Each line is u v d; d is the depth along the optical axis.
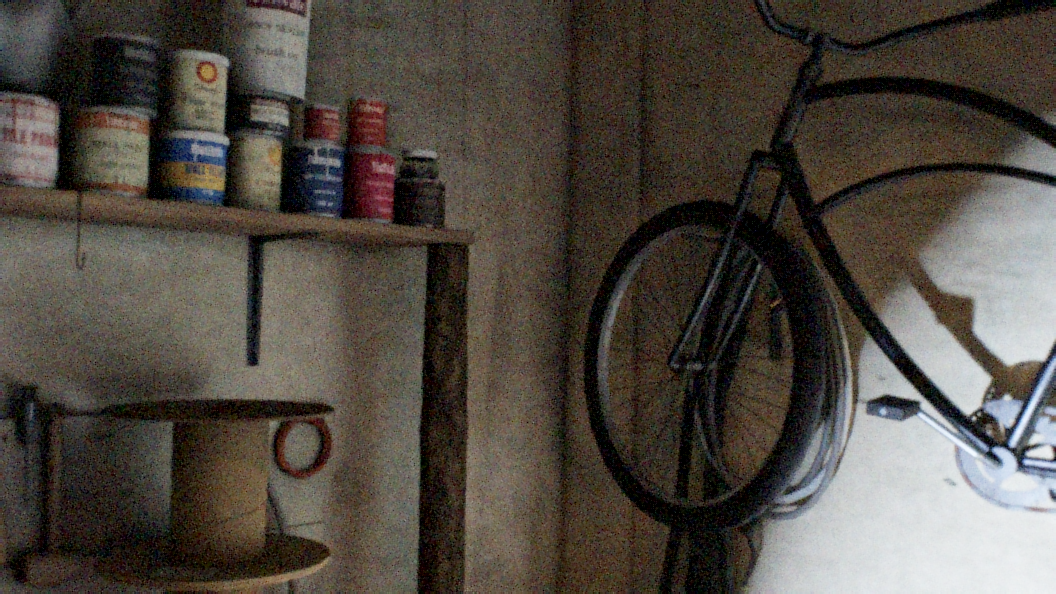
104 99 1.628
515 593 2.558
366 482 2.244
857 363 2.135
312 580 2.128
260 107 1.811
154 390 1.912
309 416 1.692
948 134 2.019
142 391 1.897
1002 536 1.928
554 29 2.644
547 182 2.629
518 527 2.564
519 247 2.561
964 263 1.990
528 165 2.582
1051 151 1.888
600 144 2.612
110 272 1.855
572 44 2.691
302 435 2.109
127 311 1.877
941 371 2.014
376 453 2.262
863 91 1.849
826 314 2.092
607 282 2.315
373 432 2.256
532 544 2.598
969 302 1.981
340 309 2.195
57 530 1.744
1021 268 1.918
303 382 2.132
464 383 2.136
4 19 1.640
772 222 2.022
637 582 2.517
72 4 1.809
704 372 2.124
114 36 1.628
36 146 1.524
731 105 2.369
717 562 2.359
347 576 2.211
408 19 2.318
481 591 2.479
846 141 2.167
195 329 1.967
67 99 1.803
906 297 2.067
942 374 2.013
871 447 2.109
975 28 1.990
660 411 2.483
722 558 2.278
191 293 1.961
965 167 1.730
